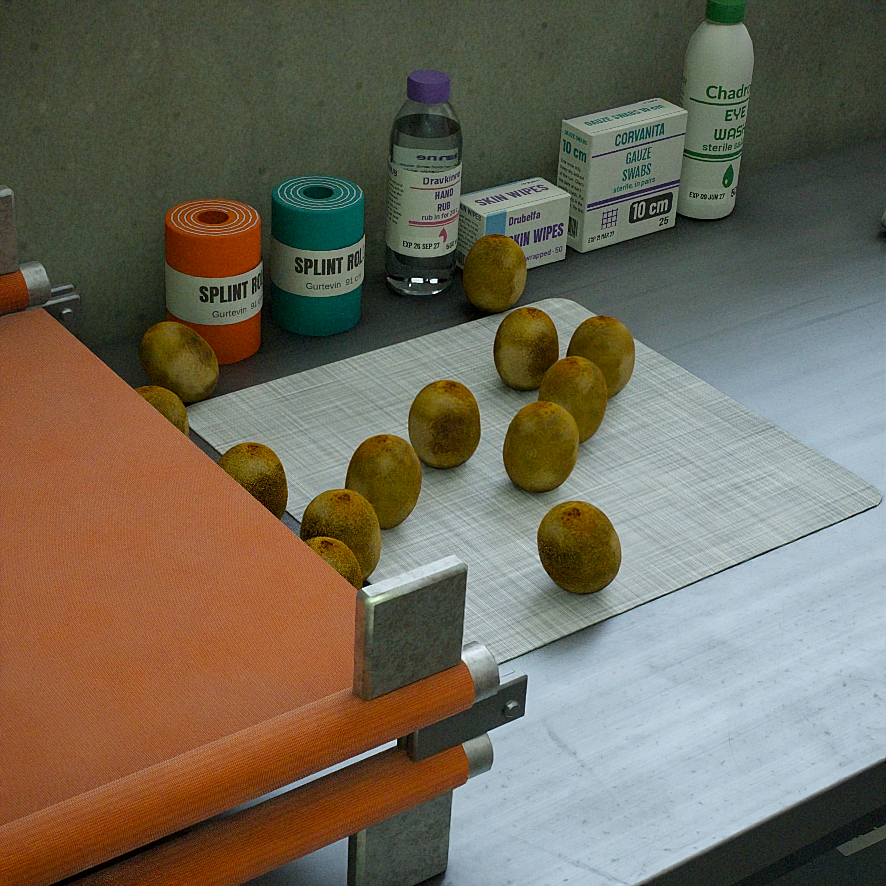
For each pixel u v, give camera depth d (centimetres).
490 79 168.9
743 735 114.4
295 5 153.4
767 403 149.0
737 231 176.2
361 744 92.8
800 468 140.7
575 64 174.1
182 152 153.3
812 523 134.4
